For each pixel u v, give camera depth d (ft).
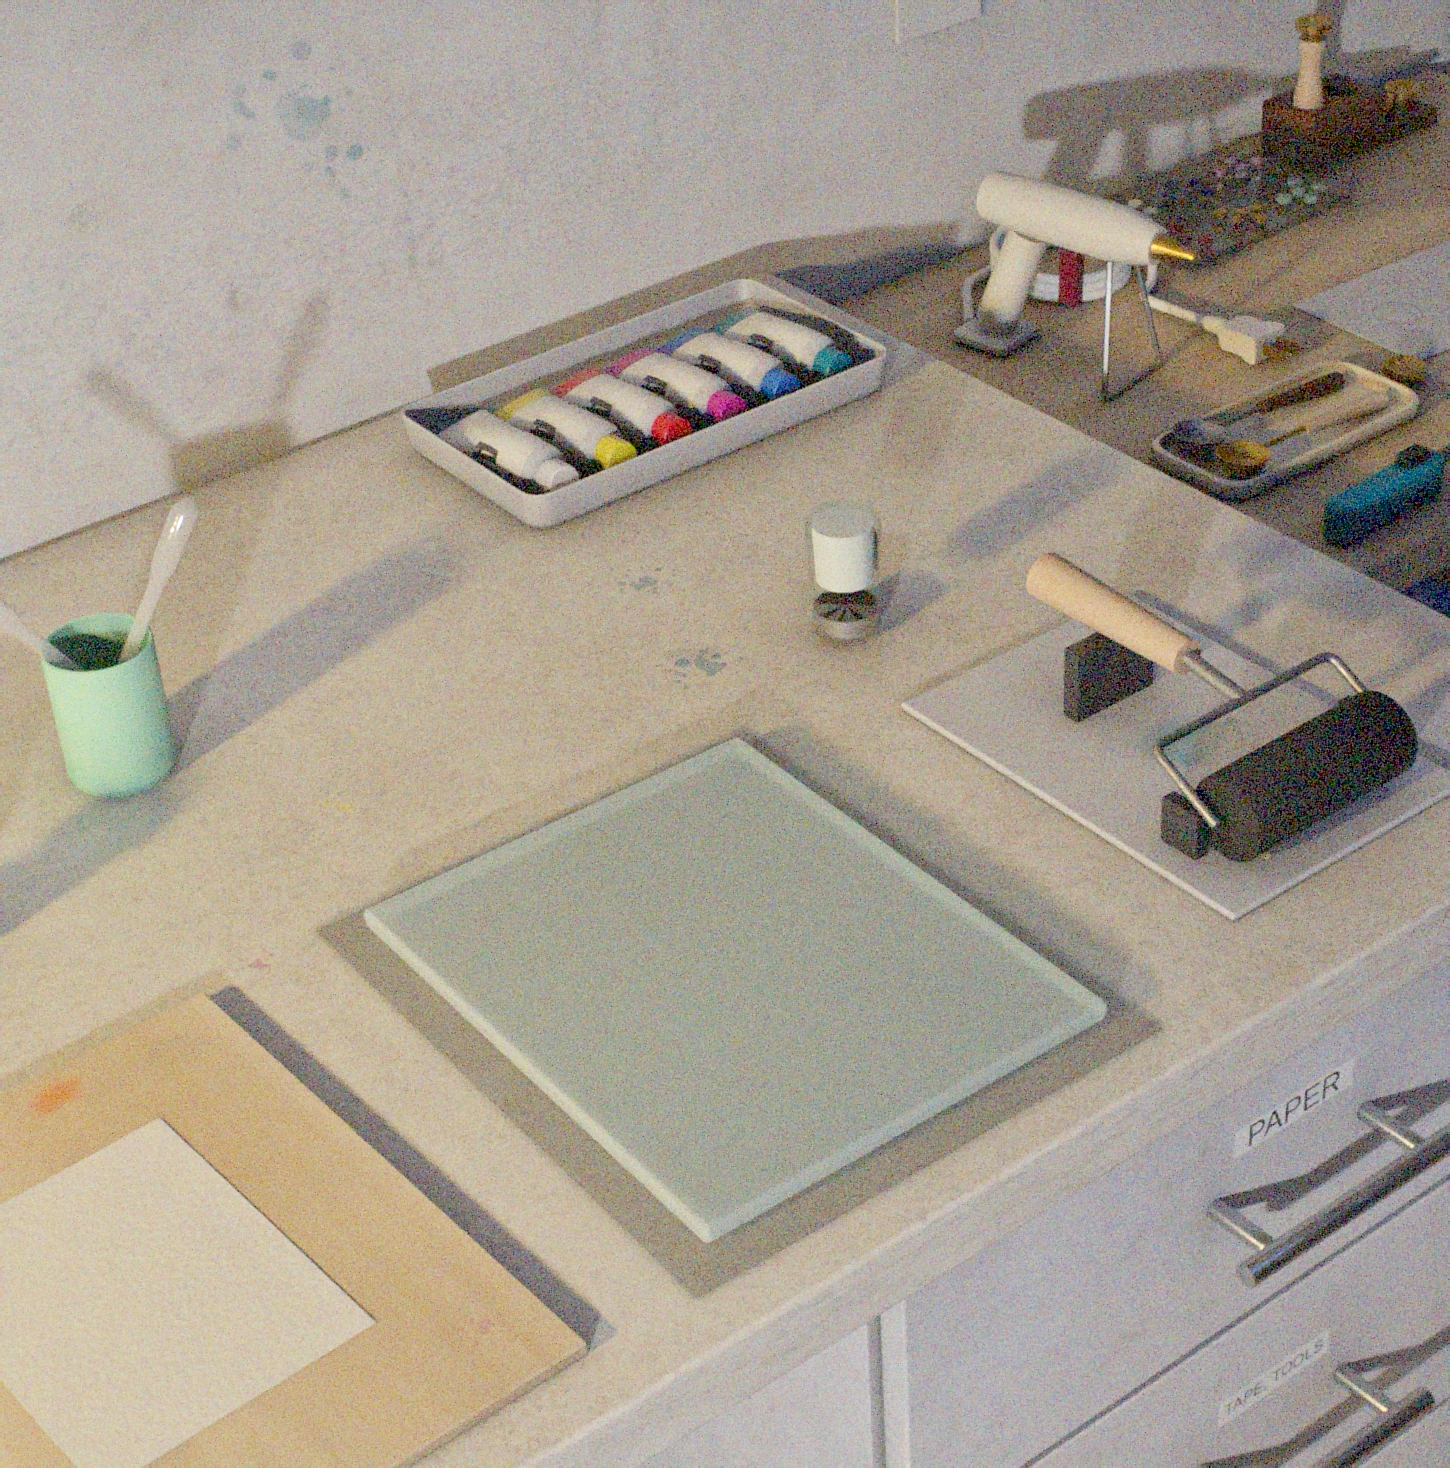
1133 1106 3.655
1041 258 5.559
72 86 4.662
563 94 5.289
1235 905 3.937
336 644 4.647
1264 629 4.544
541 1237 3.483
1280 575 4.678
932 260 6.085
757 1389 3.399
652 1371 3.291
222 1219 3.507
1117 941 3.905
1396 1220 4.410
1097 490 4.942
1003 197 5.480
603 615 4.680
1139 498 4.911
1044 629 4.577
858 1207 3.499
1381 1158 4.292
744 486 5.016
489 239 5.325
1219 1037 3.729
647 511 4.960
